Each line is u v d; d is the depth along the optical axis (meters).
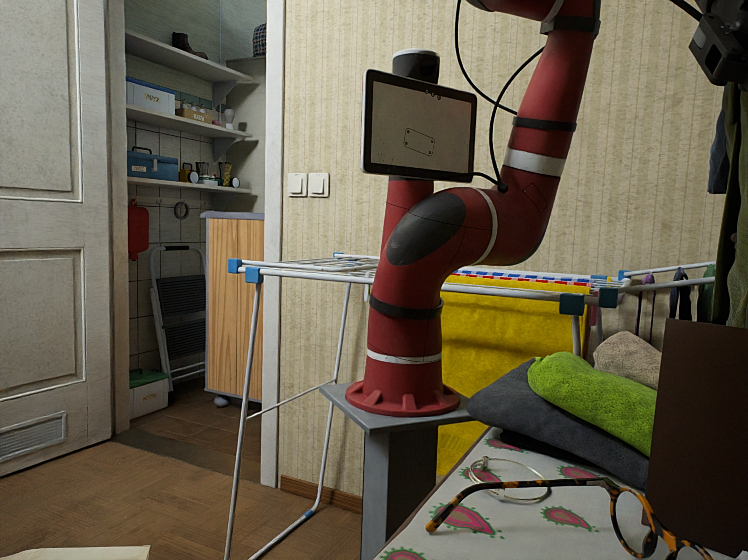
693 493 0.415
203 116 3.145
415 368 0.962
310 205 2.001
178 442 2.554
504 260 0.989
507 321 1.264
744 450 0.395
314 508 1.985
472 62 1.702
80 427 2.428
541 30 0.968
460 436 1.335
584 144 1.578
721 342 0.408
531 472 0.522
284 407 2.122
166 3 3.151
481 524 0.429
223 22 3.551
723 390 0.406
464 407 0.993
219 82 3.482
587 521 0.439
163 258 3.264
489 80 1.683
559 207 1.621
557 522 0.436
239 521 1.918
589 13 0.898
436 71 0.964
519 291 1.126
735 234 0.790
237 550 1.753
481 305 1.283
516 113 1.075
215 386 2.999
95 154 2.384
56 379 2.332
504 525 0.429
